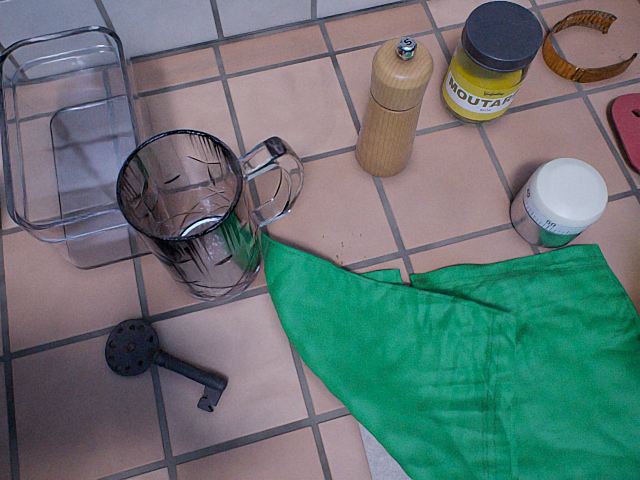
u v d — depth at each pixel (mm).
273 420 426
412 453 398
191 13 518
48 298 460
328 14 567
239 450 417
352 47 561
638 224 489
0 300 461
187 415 426
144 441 419
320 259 449
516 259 473
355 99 536
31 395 431
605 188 436
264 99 536
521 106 536
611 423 420
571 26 571
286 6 542
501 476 401
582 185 433
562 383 431
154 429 422
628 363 432
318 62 552
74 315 455
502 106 496
